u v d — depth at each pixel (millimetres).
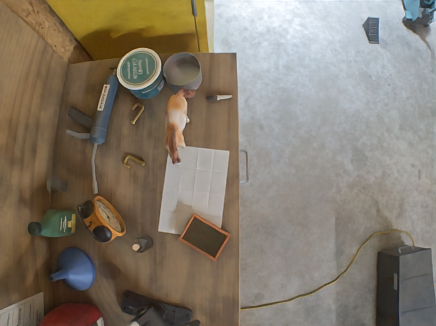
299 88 1689
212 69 773
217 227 675
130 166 721
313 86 1693
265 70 1711
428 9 1643
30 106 602
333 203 1561
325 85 1695
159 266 678
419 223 1527
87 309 594
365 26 1750
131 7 716
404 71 1727
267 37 1757
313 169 1598
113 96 734
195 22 833
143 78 668
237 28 1770
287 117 1655
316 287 1473
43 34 657
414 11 1704
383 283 1384
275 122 1649
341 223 1539
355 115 1659
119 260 680
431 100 1687
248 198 1571
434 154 1612
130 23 796
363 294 1454
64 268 612
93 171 691
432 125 1651
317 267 1495
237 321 651
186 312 646
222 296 664
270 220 1548
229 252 685
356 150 1618
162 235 693
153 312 540
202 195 711
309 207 1559
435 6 1655
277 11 1801
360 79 1706
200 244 680
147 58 679
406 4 1782
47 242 668
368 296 1450
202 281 671
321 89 1689
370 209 1551
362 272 1481
